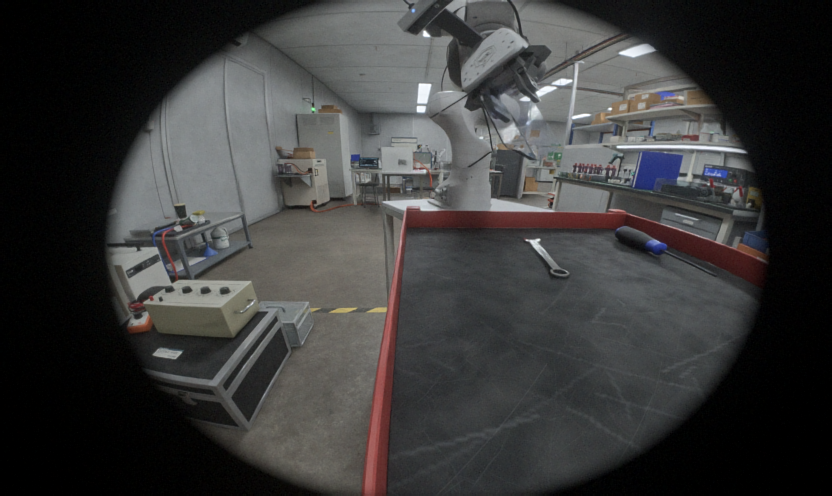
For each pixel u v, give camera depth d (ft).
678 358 0.572
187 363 2.370
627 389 0.494
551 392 0.498
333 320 4.688
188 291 2.832
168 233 5.439
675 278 1.024
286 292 5.595
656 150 7.833
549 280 0.998
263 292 5.548
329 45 11.825
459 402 0.477
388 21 9.495
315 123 15.247
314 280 6.194
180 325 2.683
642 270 1.103
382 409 0.345
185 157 7.270
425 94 22.597
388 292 3.515
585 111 26.942
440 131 34.956
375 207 15.415
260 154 11.642
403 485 0.321
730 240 4.274
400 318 0.741
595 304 0.830
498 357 0.599
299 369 3.511
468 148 2.447
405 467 0.351
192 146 7.502
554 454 0.369
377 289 5.852
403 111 32.250
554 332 0.690
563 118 32.600
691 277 1.033
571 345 0.638
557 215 1.748
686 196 4.782
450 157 36.481
